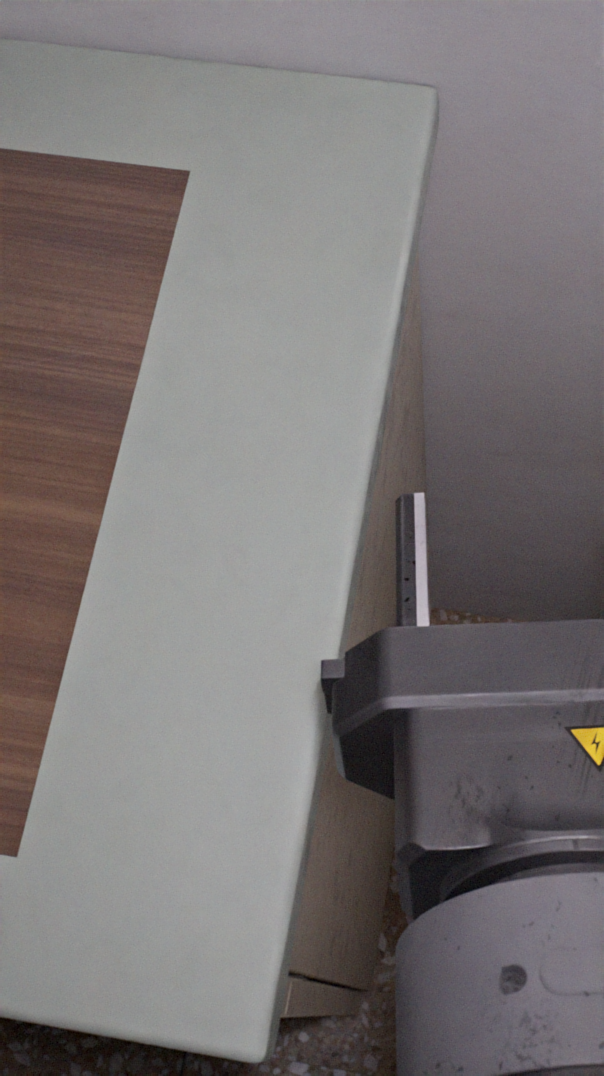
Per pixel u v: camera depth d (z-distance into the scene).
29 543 0.531
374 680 0.363
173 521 0.534
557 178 0.663
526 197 0.682
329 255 0.576
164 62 0.616
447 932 0.310
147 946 0.475
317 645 0.513
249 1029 0.464
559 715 0.353
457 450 1.003
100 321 0.567
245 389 0.554
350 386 0.553
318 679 0.508
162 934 0.477
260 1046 0.462
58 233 0.583
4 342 0.565
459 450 1.002
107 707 0.507
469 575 1.282
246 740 0.501
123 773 0.498
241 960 0.472
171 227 0.582
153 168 0.594
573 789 0.339
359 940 1.019
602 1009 0.285
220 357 0.560
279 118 0.602
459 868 0.335
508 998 0.291
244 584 0.523
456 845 0.331
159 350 0.562
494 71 0.596
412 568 0.400
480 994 0.295
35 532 0.533
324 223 0.582
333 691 0.376
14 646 0.516
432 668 0.361
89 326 0.566
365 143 0.596
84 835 0.490
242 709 0.505
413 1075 0.302
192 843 0.488
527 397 0.899
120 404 0.552
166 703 0.507
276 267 0.574
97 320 0.567
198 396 0.553
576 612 1.337
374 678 0.363
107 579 0.526
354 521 0.532
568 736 0.349
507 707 0.355
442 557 1.245
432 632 0.369
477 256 0.743
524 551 1.191
